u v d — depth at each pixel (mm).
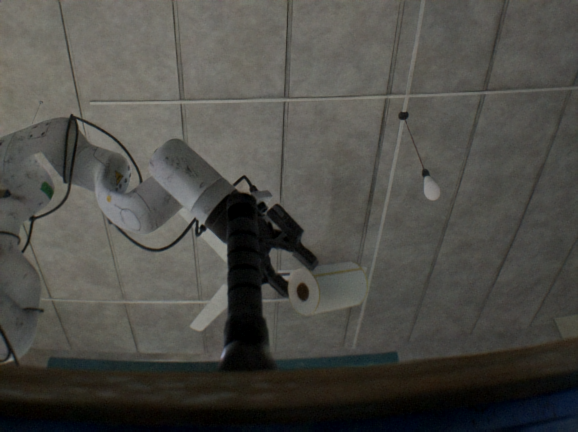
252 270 541
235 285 527
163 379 401
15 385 389
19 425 389
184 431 394
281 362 1333
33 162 1106
